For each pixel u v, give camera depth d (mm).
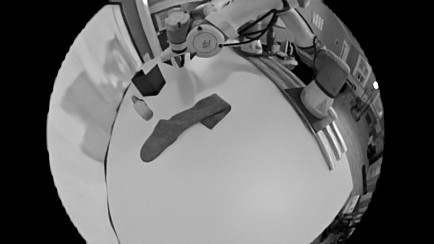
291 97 274
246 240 134
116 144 275
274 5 55
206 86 355
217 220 166
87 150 166
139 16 420
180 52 284
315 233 87
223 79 369
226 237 143
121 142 276
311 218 122
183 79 398
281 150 223
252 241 130
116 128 313
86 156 155
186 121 266
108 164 237
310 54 163
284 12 85
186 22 143
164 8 1600
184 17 132
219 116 275
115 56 300
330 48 955
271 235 130
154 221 161
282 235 122
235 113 286
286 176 193
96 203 116
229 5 77
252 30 342
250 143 241
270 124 260
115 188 197
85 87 141
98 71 199
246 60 452
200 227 159
